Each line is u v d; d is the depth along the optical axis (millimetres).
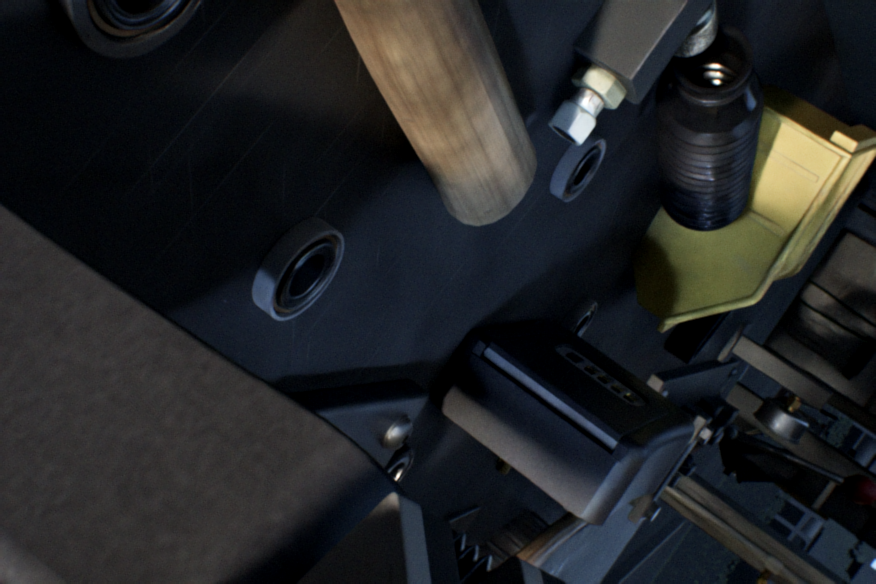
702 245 660
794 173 629
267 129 279
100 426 143
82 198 237
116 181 243
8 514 136
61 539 134
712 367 1277
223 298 310
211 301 305
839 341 7798
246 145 276
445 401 505
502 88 311
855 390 7752
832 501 5356
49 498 137
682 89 488
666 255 671
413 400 458
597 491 477
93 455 141
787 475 5434
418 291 427
